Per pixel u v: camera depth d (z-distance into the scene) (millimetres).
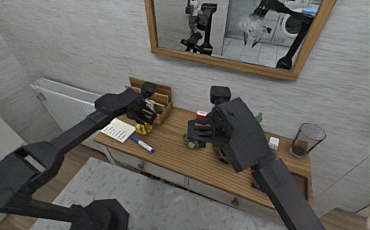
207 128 423
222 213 695
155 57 856
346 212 1382
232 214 692
